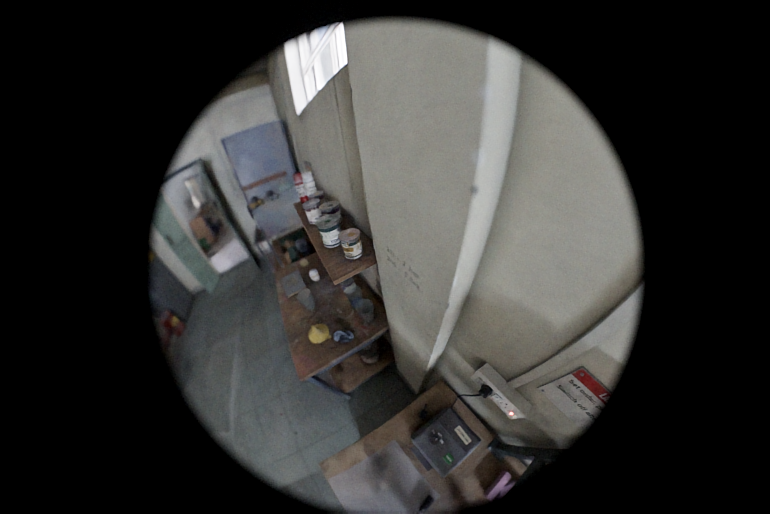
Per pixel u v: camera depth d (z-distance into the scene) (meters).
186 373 1.261
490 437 0.538
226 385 1.282
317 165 0.993
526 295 0.253
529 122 0.140
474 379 0.448
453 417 0.523
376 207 0.399
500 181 0.202
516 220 0.220
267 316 1.988
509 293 0.284
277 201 1.786
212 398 1.140
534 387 0.298
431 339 0.480
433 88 0.144
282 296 1.131
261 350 1.639
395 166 0.271
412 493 0.407
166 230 1.430
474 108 0.126
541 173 0.161
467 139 0.152
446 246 0.263
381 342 1.513
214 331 1.772
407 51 0.131
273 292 2.297
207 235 3.550
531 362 0.288
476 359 0.466
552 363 0.233
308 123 0.792
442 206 0.231
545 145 0.140
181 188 2.908
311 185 0.954
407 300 0.499
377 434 0.599
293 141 1.431
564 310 0.199
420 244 0.319
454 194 0.204
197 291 2.338
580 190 0.130
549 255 0.196
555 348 0.229
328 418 1.193
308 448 0.988
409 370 1.013
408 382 1.342
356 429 1.136
